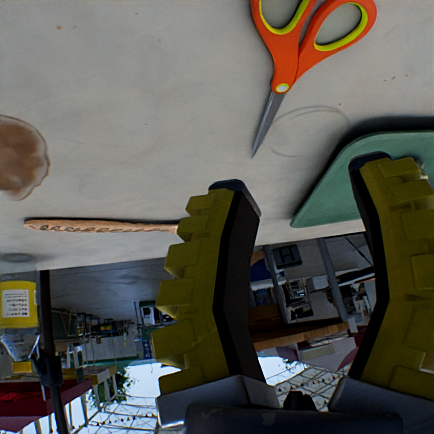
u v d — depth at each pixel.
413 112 0.257
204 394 0.060
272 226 0.537
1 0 0.104
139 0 0.126
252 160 0.306
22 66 0.146
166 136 0.244
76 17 0.127
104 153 0.249
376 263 0.068
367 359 0.055
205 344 0.070
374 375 0.051
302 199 0.434
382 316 0.060
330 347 6.986
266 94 0.214
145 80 0.181
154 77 0.180
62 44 0.140
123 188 0.315
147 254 0.577
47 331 1.257
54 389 1.153
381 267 0.067
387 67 0.196
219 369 0.065
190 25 0.147
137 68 0.170
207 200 0.105
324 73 0.198
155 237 0.487
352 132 0.280
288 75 0.188
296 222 0.467
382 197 0.078
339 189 0.410
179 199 0.366
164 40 0.154
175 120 0.226
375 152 0.089
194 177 0.320
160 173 0.299
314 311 10.497
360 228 0.674
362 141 0.259
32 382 6.747
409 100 0.238
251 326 1.570
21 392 5.872
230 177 0.334
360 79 0.208
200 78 0.188
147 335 6.447
